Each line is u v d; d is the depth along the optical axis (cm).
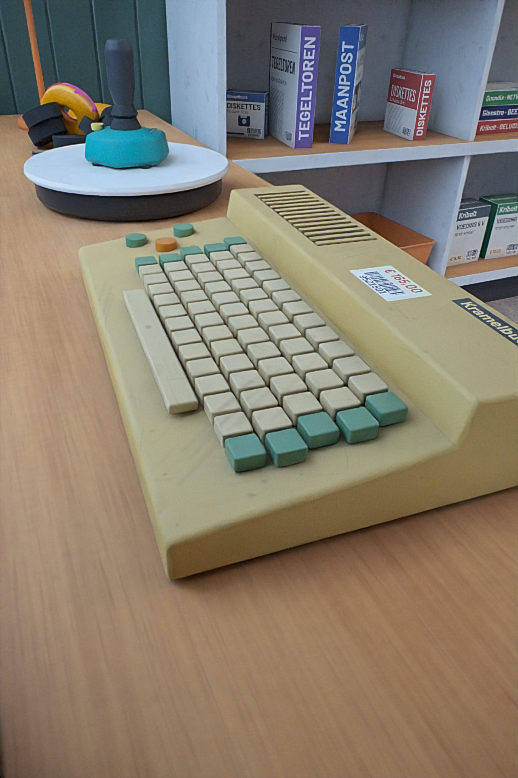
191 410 31.3
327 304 38.6
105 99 138.1
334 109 134.4
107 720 21.3
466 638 24.4
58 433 35.2
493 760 20.5
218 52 111.0
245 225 51.6
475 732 21.3
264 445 28.9
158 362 34.1
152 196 66.5
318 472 27.0
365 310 34.6
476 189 195.8
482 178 194.4
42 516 29.5
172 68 136.6
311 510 26.4
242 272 43.4
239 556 26.4
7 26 123.3
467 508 30.7
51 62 129.9
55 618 24.7
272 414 29.4
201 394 31.4
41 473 32.2
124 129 70.9
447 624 25.0
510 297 187.4
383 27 154.1
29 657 23.3
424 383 29.7
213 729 21.1
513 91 149.4
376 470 26.9
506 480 30.7
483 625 25.0
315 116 159.3
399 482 27.6
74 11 126.8
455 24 141.4
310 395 30.4
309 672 23.0
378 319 33.4
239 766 20.1
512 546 28.6
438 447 27.7
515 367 29.0
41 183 66.6
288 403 29.8
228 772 20.0
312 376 31.6
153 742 20.7
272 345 34.8
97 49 132.3
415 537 29.0
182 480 27.4
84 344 44.2
